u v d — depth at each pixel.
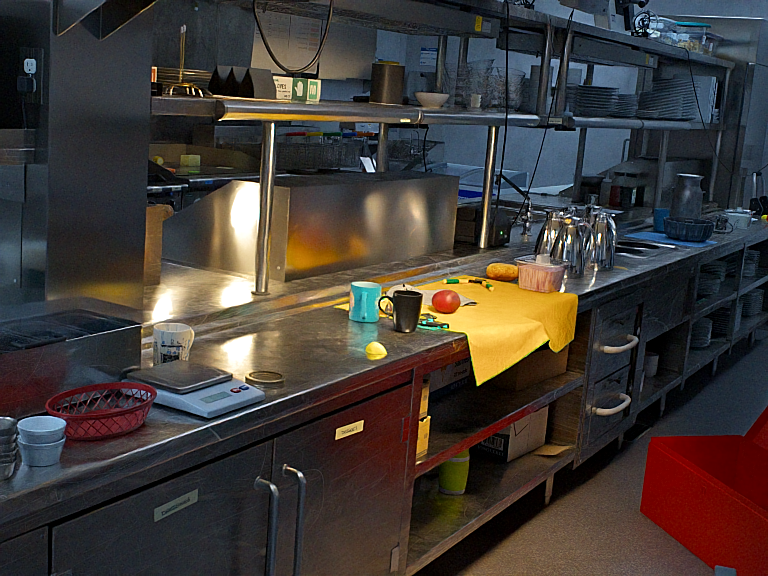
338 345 2.661
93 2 2.107
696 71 7.248
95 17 2.251
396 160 9.207
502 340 2.998
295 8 3.267
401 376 2.672
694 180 5.834
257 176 6.049
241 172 6.249
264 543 2.248
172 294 2.869
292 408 2.212
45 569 1.713
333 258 3.381
